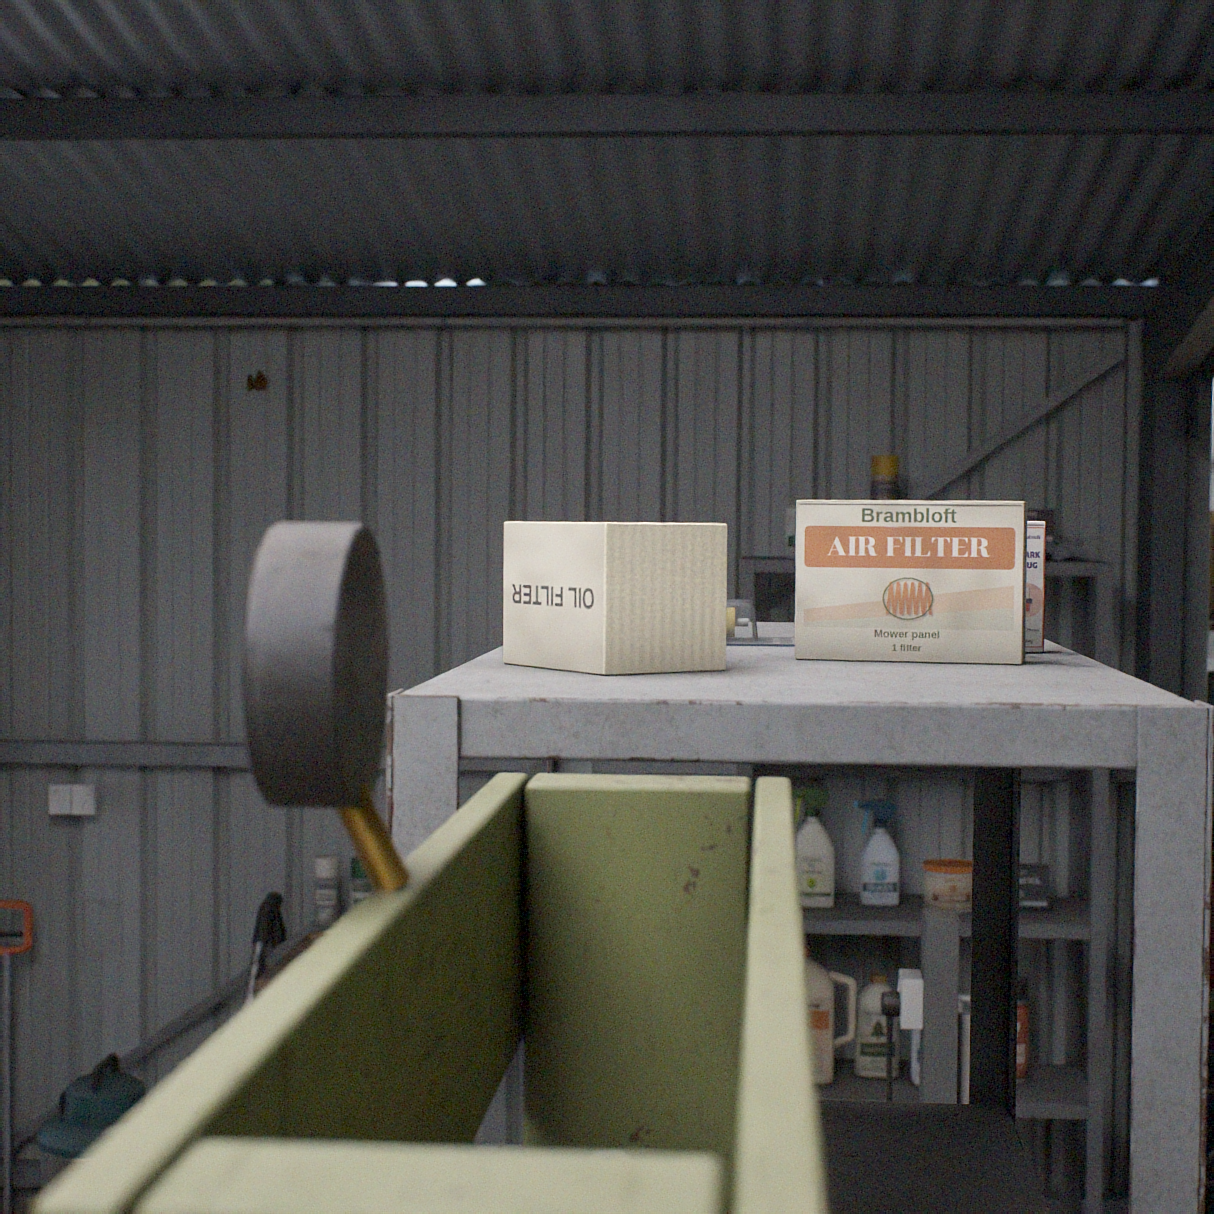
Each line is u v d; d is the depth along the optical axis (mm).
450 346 5351
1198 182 4481
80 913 5487
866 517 1311
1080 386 5143
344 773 638
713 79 4014
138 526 5410
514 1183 372
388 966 614
